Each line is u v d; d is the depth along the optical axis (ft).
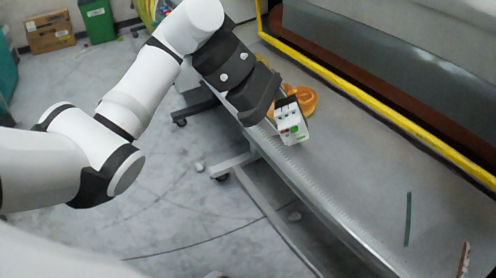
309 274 1.699
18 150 0.558
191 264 2.563
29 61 11.125
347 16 2.067
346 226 0.847
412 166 0.970
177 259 2.702
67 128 0.947
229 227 3.263
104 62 10.188
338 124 1.760
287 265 2.084
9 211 0.418
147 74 1.243
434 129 1.120
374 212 0.826
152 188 4.454
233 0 3.238
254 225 3.178
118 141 0.962
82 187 0.736
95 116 1.133
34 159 0.591
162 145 5.688
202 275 2.289
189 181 4.534
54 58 11.129
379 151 1.299
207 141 5.594
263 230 3.013
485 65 0.615
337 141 1.595
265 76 1.538
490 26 0.475
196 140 5.688
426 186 0.707
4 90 7.694
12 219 3.194
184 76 5.368
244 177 3.946
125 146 0.945
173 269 2.479
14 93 8.494
